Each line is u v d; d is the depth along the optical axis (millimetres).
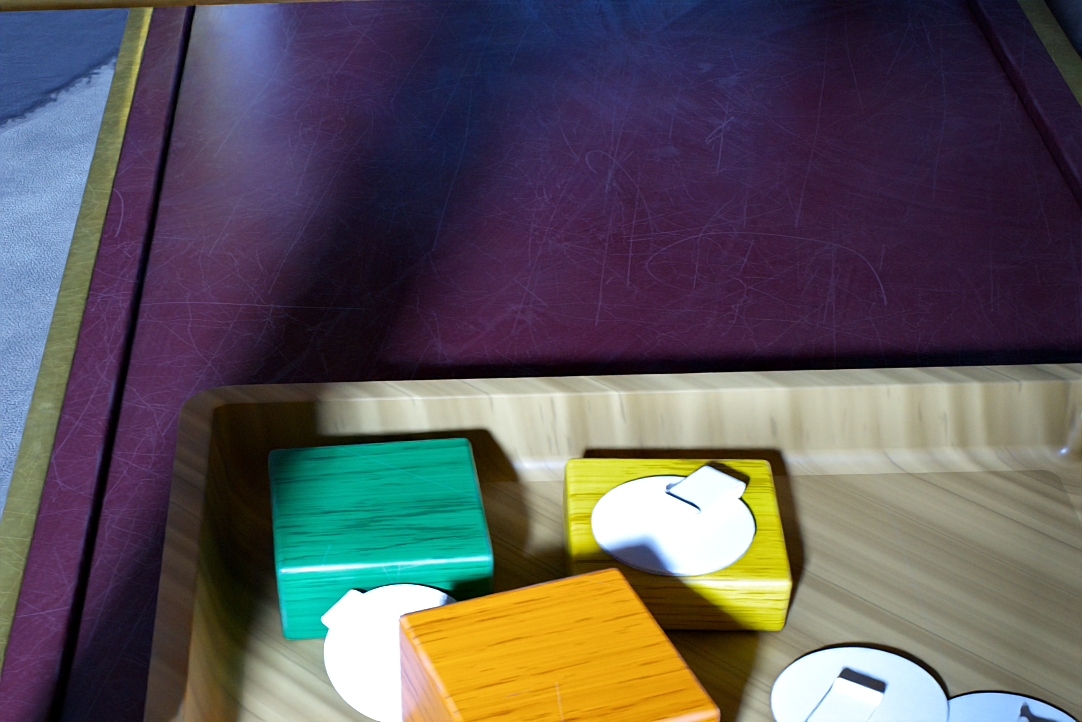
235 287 758
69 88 1128
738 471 602
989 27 887
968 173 795
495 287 747
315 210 802
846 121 835
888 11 918
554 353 710
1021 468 632
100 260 767
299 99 882
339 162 833
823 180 797
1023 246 748
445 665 497
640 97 864
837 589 591
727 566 567
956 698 549
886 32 901
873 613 582
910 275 737
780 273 743
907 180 793
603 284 745
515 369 703
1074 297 719
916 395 623
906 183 791
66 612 602
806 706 549
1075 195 775
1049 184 784
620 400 629
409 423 638
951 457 635
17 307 943
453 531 571
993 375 622
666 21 924
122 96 876
